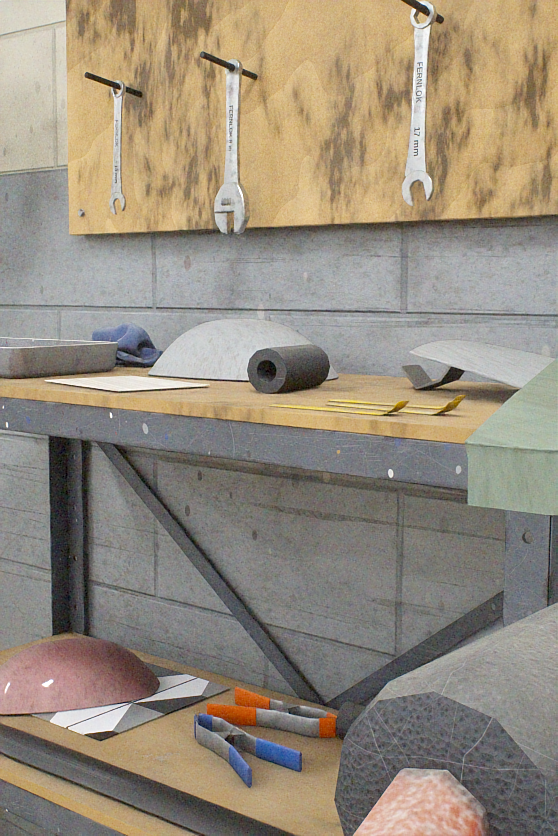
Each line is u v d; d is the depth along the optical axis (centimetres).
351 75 128.1
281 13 133.6
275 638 146.0
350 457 88.1
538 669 22.2
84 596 167.6
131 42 149.8
